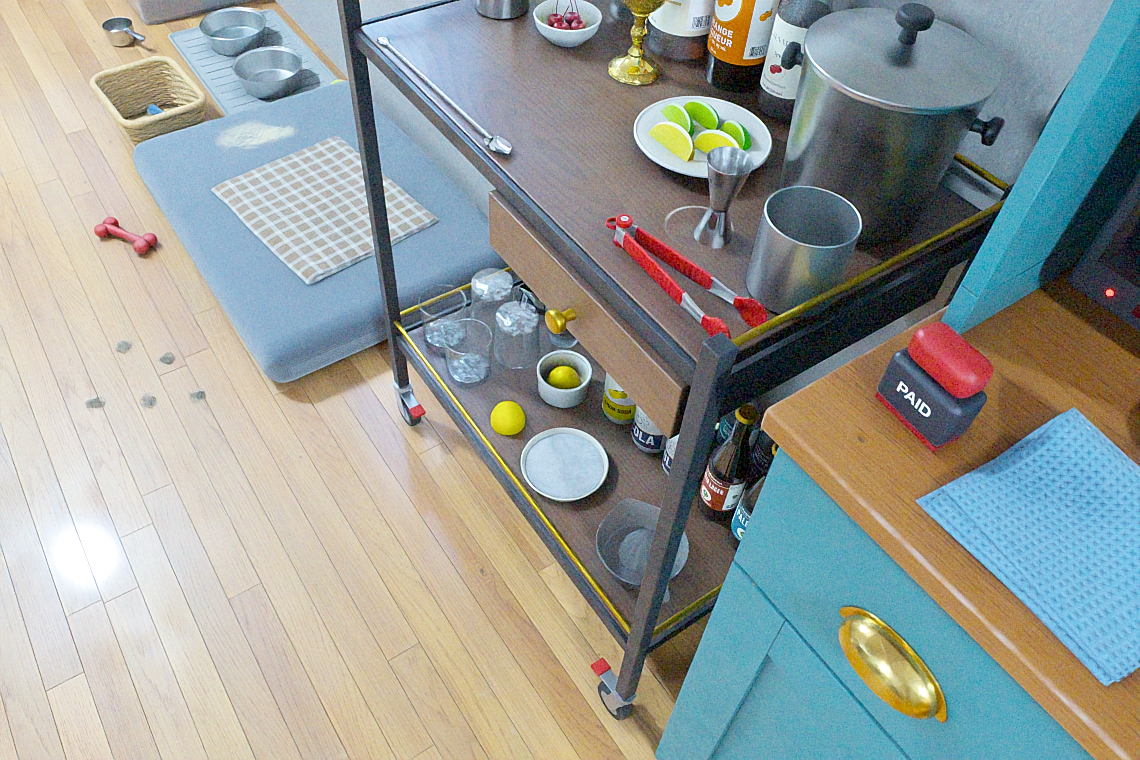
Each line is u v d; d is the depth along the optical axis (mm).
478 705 1343
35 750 1270
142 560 1476
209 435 1650
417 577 1479
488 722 1327
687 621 1199
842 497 606
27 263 1931
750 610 810
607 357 854
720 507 1271
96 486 1566
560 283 874
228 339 1811
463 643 1406
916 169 784
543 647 1408
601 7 1153
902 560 579
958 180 948
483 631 1421
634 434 1364
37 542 1488
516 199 897
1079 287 668
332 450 1641
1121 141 614
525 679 1372
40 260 1939
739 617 834
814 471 621
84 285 1895
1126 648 524
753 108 1010
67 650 1369
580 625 1435
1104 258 641
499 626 1428
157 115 2094
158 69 2279
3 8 2649
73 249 1967
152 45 2547
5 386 1704
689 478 825
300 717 1319
